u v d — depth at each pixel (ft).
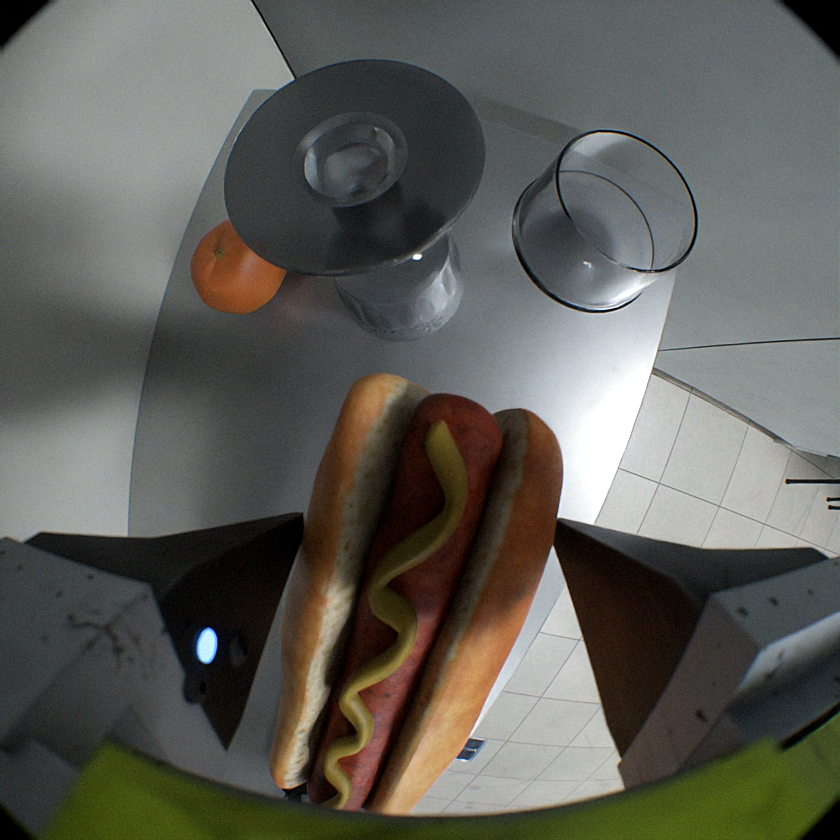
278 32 0.595
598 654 0.199
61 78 0.233
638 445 3.647
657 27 0.326
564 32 0.448
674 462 3.640
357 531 0.277
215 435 0.828
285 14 0.522
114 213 0.530
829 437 2.018
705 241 0.971
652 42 0.370
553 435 0.261
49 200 0.365
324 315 0.774
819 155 0.341
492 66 0.633
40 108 0.237
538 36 0.486
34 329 0.447
